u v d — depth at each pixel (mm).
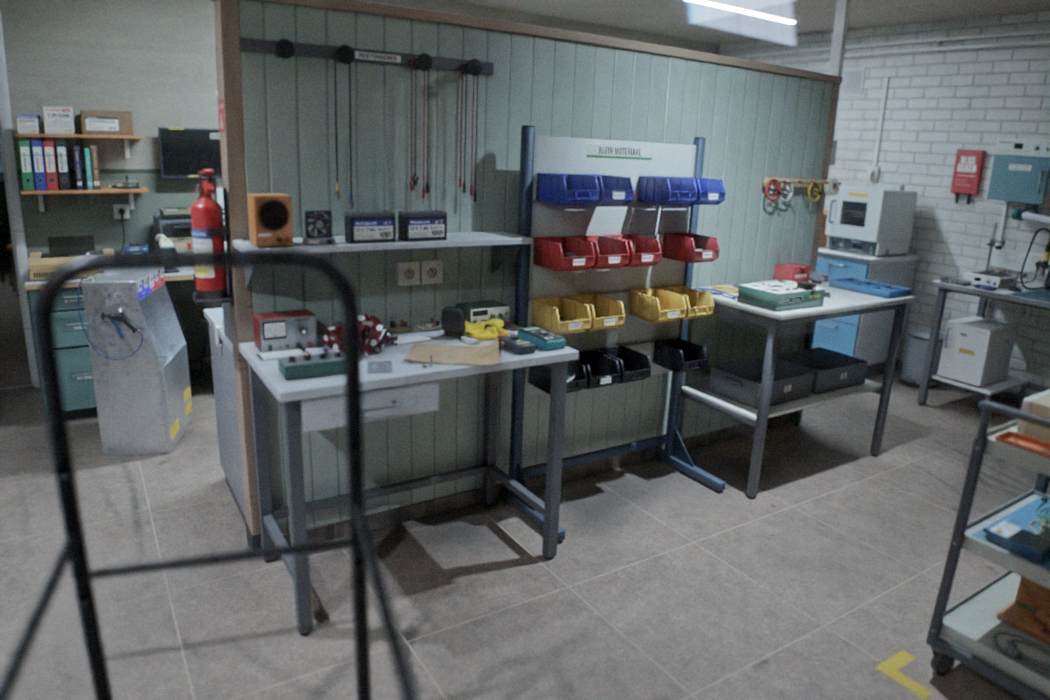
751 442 3761
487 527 2809
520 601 2349
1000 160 4258
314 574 2444
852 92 5340
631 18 5288
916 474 3428
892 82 5002
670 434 3391
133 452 3296
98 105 3943
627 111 2931
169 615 2182
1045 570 1748
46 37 3727
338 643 2104
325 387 1940
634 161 2893
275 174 2254
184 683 1903
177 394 3458
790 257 3723
